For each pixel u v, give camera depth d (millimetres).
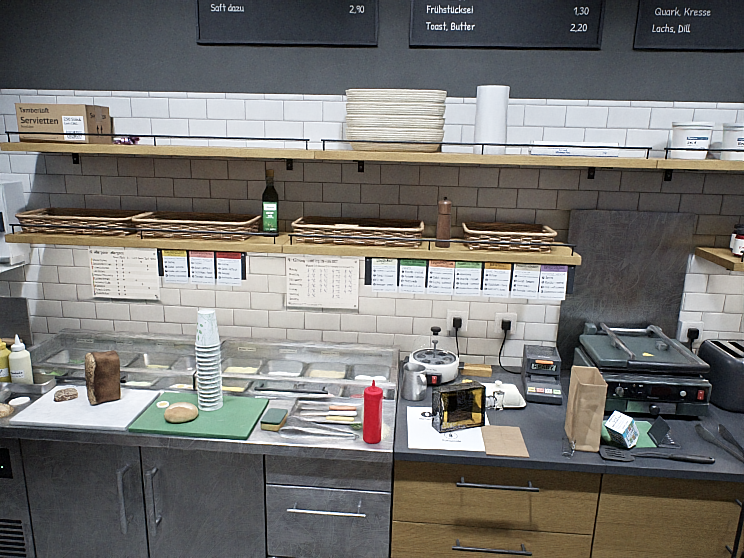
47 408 1884
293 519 1815
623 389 1918
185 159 2270
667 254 2190
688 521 1706
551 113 2117
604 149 2010
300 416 1885
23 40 2206
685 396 1907
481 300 2313
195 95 2204
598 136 2124
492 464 1689
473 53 2088
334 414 1898
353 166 2222
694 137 1927
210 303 2410
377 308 2356
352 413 1895
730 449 1718
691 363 1811
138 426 1784
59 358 2401
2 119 2289
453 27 2068
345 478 1763
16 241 2098
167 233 2090
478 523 1765
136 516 1860
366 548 1819
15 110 2276
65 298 2458
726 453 1738
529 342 2340
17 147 2052
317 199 2266
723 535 1708
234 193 2286
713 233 2176
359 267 2321
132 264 2378
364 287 2339
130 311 2448
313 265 2317
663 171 2136
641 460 1688
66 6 2162
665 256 2192
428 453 1699
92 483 1842
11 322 2493
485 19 2053
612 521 1726
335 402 1998
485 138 1986
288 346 2353
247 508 1818
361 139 2008
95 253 2379
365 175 2227
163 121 2239
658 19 2008
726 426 1903
